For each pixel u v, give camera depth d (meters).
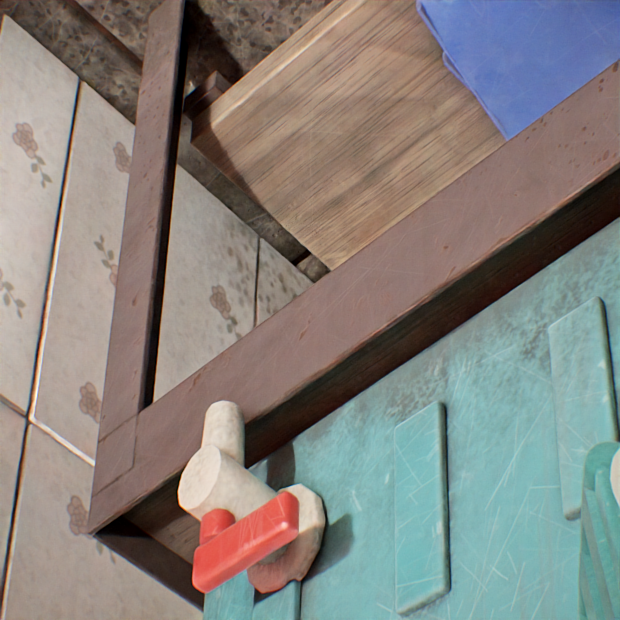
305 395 0.685
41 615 0.771
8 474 0.791
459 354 0.639
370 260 0.660
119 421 0.750
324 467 0.670
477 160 0.910
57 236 0.895
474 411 0.617
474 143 0.902
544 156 0.607
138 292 0.793
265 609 0.646
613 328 0.581
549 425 0.583
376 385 0.671
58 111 0.938
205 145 0.908
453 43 0.836
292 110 0.890
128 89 0.976
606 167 0.578
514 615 0.552
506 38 0.833
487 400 0.614
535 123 0.621
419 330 0.657
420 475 0.613
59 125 0.934
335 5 0.857
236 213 1.041
